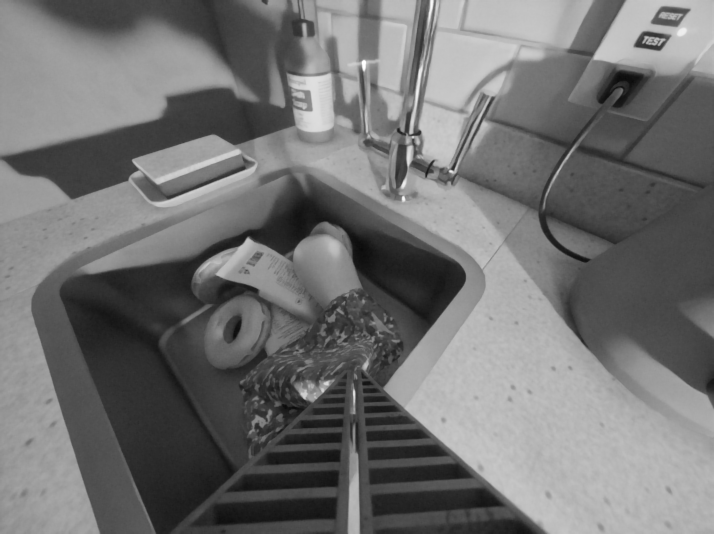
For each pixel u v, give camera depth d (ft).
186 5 1.758
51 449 0.481
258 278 1.005
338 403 0.344
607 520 0.453
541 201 0.733
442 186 0.902
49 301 0.684
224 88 2.202
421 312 1.218
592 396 0.594
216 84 2.143
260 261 1.046
